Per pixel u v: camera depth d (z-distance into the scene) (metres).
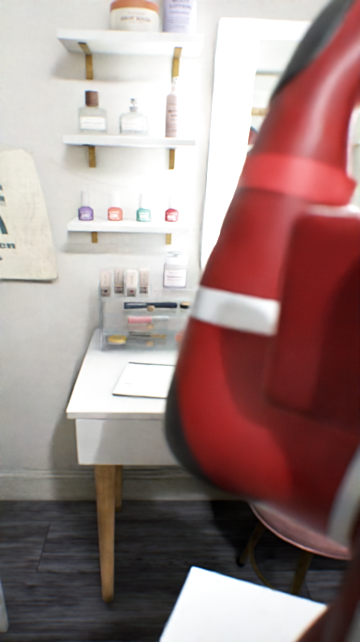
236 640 0.504
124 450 0.877
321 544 0.904
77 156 1.052
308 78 0.344
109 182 1.079
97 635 1.085
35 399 1.348
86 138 0.922
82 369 0.995
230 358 0.375
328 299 0.266
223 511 1.483
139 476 1.473
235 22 0.908
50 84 0.985
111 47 0.904
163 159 1.060
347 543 0.331
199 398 0.381
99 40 0.852
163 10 0.884
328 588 1.223
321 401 0.292
